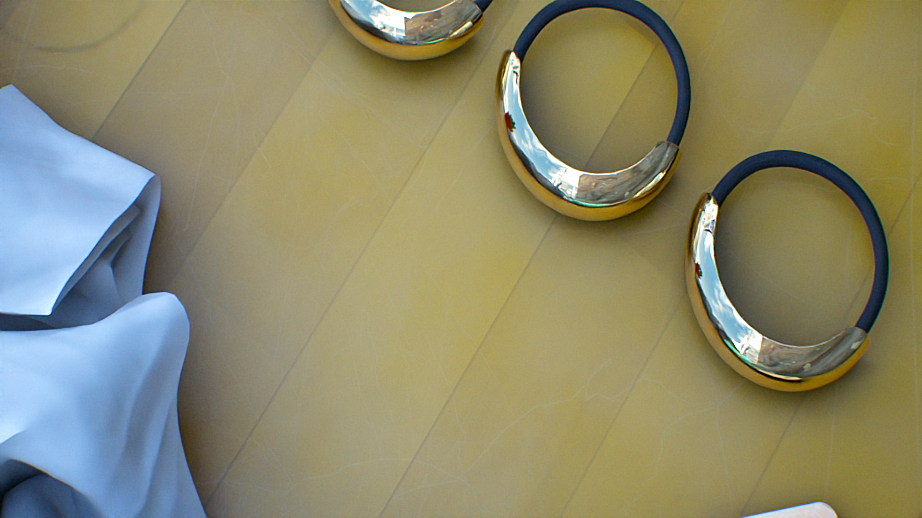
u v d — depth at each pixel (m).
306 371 0.492
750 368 0.480
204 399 0.489
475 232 0.504
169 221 0.504
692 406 0.490
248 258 0.501
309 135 0.512
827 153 0.513
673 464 0.485
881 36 0.524
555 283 0.500
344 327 0.496
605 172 0.510
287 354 0.493
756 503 0.483
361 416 0.488
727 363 0.485
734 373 0.493
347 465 0.484
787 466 0.486
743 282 0.501
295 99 0.516
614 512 0.481
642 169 0.492
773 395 0.492
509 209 0.507
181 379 0.491
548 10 0.514
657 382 0.492
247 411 0.488
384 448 0.486
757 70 0.520
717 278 0.481
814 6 0.527
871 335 0.497
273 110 0.515
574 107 0.516
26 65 0.518
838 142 0.514
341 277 0.500
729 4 0.527
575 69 0.520
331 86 0.517
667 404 0.490
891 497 0.484
